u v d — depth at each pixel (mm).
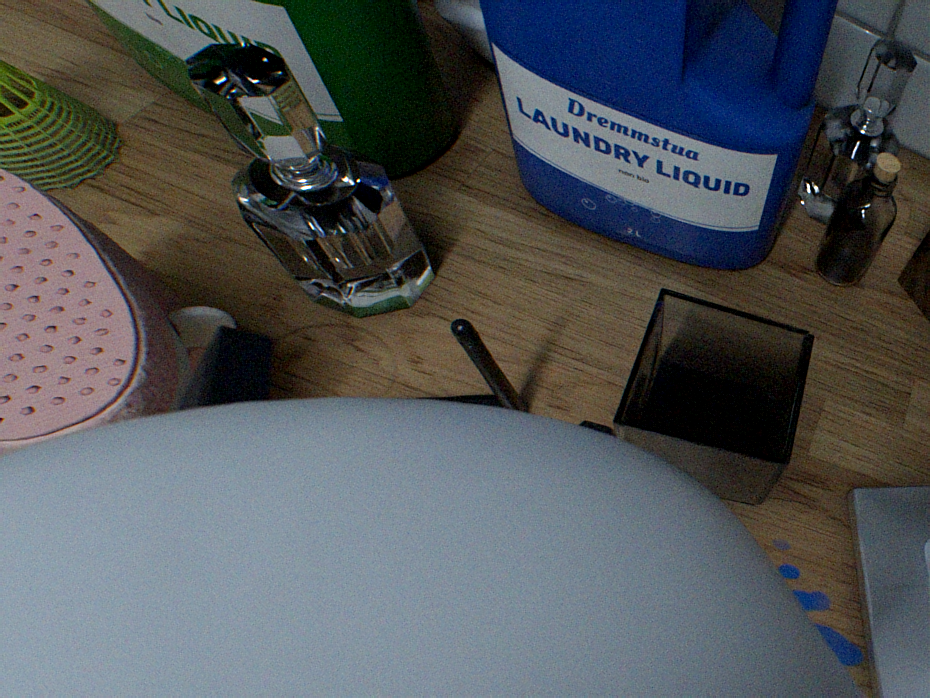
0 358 180
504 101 313
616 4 244
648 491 55
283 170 251
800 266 420
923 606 331
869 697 314
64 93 293
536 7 252
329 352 298
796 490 349
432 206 349
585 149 313
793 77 295
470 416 50
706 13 266
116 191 297
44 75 309
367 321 310
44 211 200
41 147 278
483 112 387
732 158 307
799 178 455
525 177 353
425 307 323
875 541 338
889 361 411
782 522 338
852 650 321
